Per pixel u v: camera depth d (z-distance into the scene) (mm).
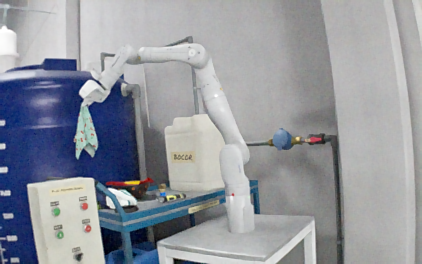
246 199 1216
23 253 1587
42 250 950
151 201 1480
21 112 1628
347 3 1352
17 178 1604
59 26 3398
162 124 2520
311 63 1701
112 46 2960
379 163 1300
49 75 1718
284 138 1685
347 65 1377
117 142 2013
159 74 2521
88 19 3274
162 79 2500
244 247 1039
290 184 1819
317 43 1670
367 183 1337
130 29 2762
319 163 1697
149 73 2603
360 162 1357
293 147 1799
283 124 1835
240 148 1221
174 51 1311
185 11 2309
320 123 1686
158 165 2575
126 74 2817
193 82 2162
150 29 2579
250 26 1948
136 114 2086
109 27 2992
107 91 1492
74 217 1006
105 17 3040
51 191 958
